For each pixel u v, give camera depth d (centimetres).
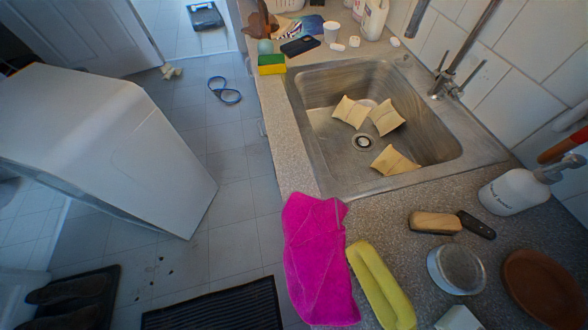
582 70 40.1
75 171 62.0
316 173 51.3
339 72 77.6
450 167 52.4
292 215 45.6
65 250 126.6
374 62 78.2
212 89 201.6
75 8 169.1
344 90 84.7
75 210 140.2
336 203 45.0
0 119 64.8
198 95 202.9
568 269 40.2
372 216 45.8
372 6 76.4
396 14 84.4
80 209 140.6
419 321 35.9
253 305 111.2
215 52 243.5
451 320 33.5
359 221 45.2
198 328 106.0
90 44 188.2
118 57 204.7
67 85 73.7
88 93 71.4
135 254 125.4
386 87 82.0
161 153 90.1
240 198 144.9
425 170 51.9
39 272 114.1
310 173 51.7
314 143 56.5
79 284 108.5
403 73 73.3
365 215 46.0
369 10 78.3
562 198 47.0
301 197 48.0
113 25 186.8
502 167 52.7
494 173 51.7
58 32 173.6
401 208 46.8
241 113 189.6
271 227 134.1
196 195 120.9
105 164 69.6
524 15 46.5
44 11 162.1
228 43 254.2
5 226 134.5
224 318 108.2
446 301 37.4
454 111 63.1
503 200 42.4
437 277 37.5
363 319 36.0
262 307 110.6
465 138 57.4
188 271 120.5
